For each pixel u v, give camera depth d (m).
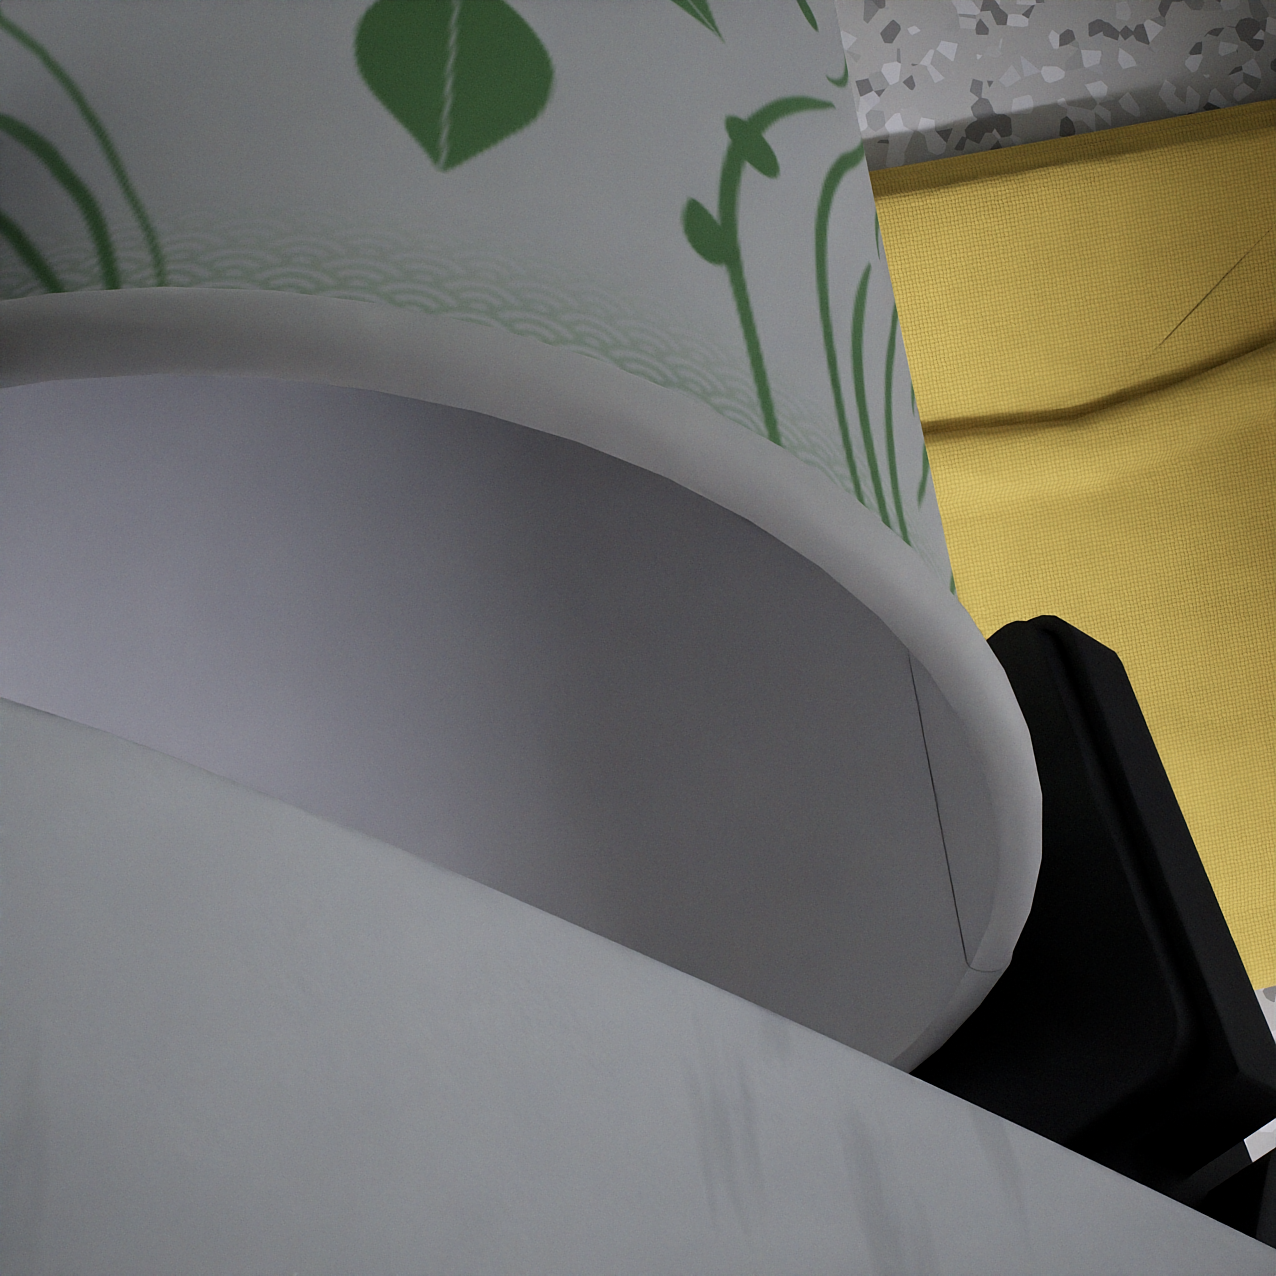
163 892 0.059
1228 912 0.285
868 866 0.144
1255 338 0.280
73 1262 0.050
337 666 0.175
